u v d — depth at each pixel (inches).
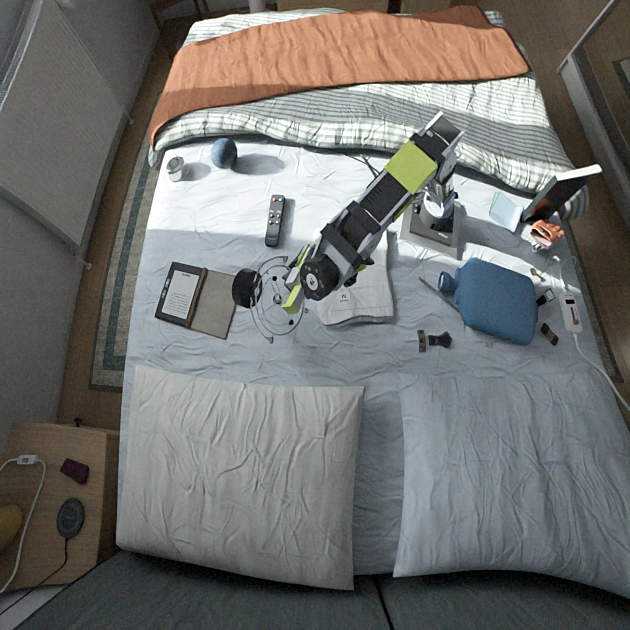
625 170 59.37
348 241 20.75
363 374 32.90
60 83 52.68
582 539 22.73
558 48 76.93
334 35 45.89
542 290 34.05
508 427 25.31
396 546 27.76
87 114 59.39
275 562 24.49
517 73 41.09
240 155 42.42
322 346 34.04
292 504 25.34
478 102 40.41
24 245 49.13
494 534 23.22
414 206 37.07
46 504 31.77
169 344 35.28
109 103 66.47
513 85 40.96
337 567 24.53
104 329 60.36
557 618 21.70
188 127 41.34
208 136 44.15
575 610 22.81
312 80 42.17
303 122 39.88
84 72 58.23
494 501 23.67
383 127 37.33
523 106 39.40
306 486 25.87
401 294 35.04
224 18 49.57
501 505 23.49
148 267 38.43
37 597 29.03
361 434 31.23
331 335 34.30
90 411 55.76
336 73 42.46
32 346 50.76
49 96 50.56
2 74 45.67
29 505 31.88
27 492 32.32
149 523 25.78
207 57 46.45
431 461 26.15
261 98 41.64
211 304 36.11
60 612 21.95
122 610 21.37
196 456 26.54
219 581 27.21
